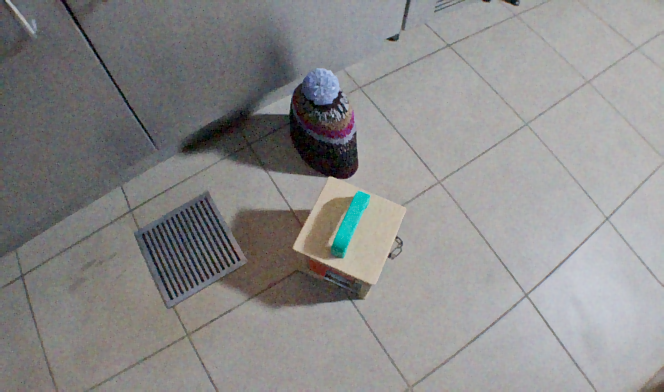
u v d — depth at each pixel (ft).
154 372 2.425
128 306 2.614
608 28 3.871
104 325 2.550
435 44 3.652
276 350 2.505
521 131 3.226
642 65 3.630
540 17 3.896
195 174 3.058
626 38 3.809
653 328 2.484
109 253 2.780
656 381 2.330
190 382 2.405
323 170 3.007
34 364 2.409
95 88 1.946
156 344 2.507
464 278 2.698
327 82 2.344
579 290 2.630
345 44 2.895
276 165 3.087
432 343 2.512
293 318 2.596
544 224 2.861
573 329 2.509
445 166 3.078
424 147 3.152
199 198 2.956
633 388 2.315
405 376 2.424
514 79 3.480
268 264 2.755
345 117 2.554
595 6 4.036
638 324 2.501
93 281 2.685
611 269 2.689
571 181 3.019
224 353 2.493
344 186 2.440
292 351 2.503
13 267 2.715
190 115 2.582
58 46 1.621
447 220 2.885
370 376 2.429
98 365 2.428
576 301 2.595
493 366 2.430
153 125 2.446
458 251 2.783
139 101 2.216
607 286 2.633
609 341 2.458
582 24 3.880
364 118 3.271
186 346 2.507
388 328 2.562
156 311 2.604
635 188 2.989
